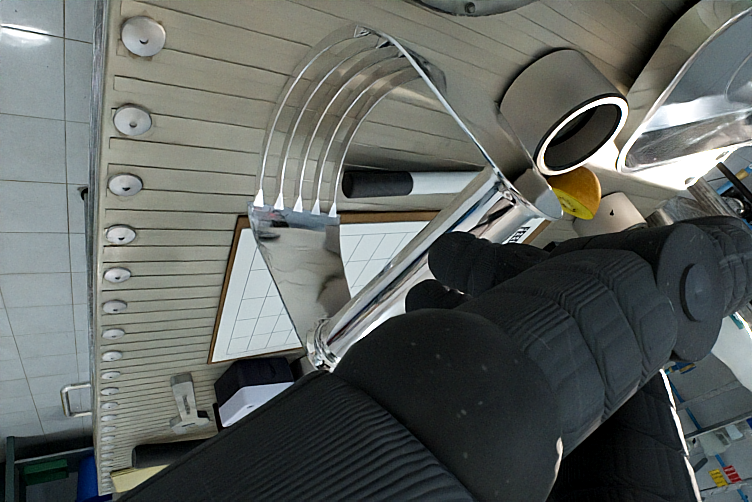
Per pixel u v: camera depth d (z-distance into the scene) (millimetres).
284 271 211
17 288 1339
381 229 335
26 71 829
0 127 901
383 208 318
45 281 1362
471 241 101
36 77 846
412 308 116
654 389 59
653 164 327
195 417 542
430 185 287
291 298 203
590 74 231
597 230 432
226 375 468
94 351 369
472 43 219
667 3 239
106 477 690
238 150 227
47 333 1602
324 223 243
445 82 144
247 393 440
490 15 208
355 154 261
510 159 133
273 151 236
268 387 459
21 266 1267
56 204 1130
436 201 337
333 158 258
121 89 175
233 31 172
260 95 203
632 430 51
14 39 774
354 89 220
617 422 53
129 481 724
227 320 370
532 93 240
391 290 160
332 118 230
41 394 1991
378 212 318
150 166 214
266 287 347
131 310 314
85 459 2523
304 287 212
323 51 179
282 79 199
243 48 180
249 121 214
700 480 3000
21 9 738
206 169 230
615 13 234
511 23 216
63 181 1079
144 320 331
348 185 262
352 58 203
